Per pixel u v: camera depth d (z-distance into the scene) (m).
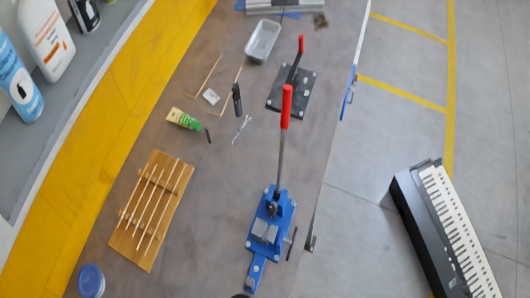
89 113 0.944
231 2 1.561
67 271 0.966
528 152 2.168
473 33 2.766
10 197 0.528
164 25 1.219
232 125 1.230
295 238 1.031
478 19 2.866
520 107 2.367
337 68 1.339
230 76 1.340
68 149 0.884
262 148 1.181
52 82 0.650
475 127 2.286
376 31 2.758
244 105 1.270
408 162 2.176
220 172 1.144
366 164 2.182
